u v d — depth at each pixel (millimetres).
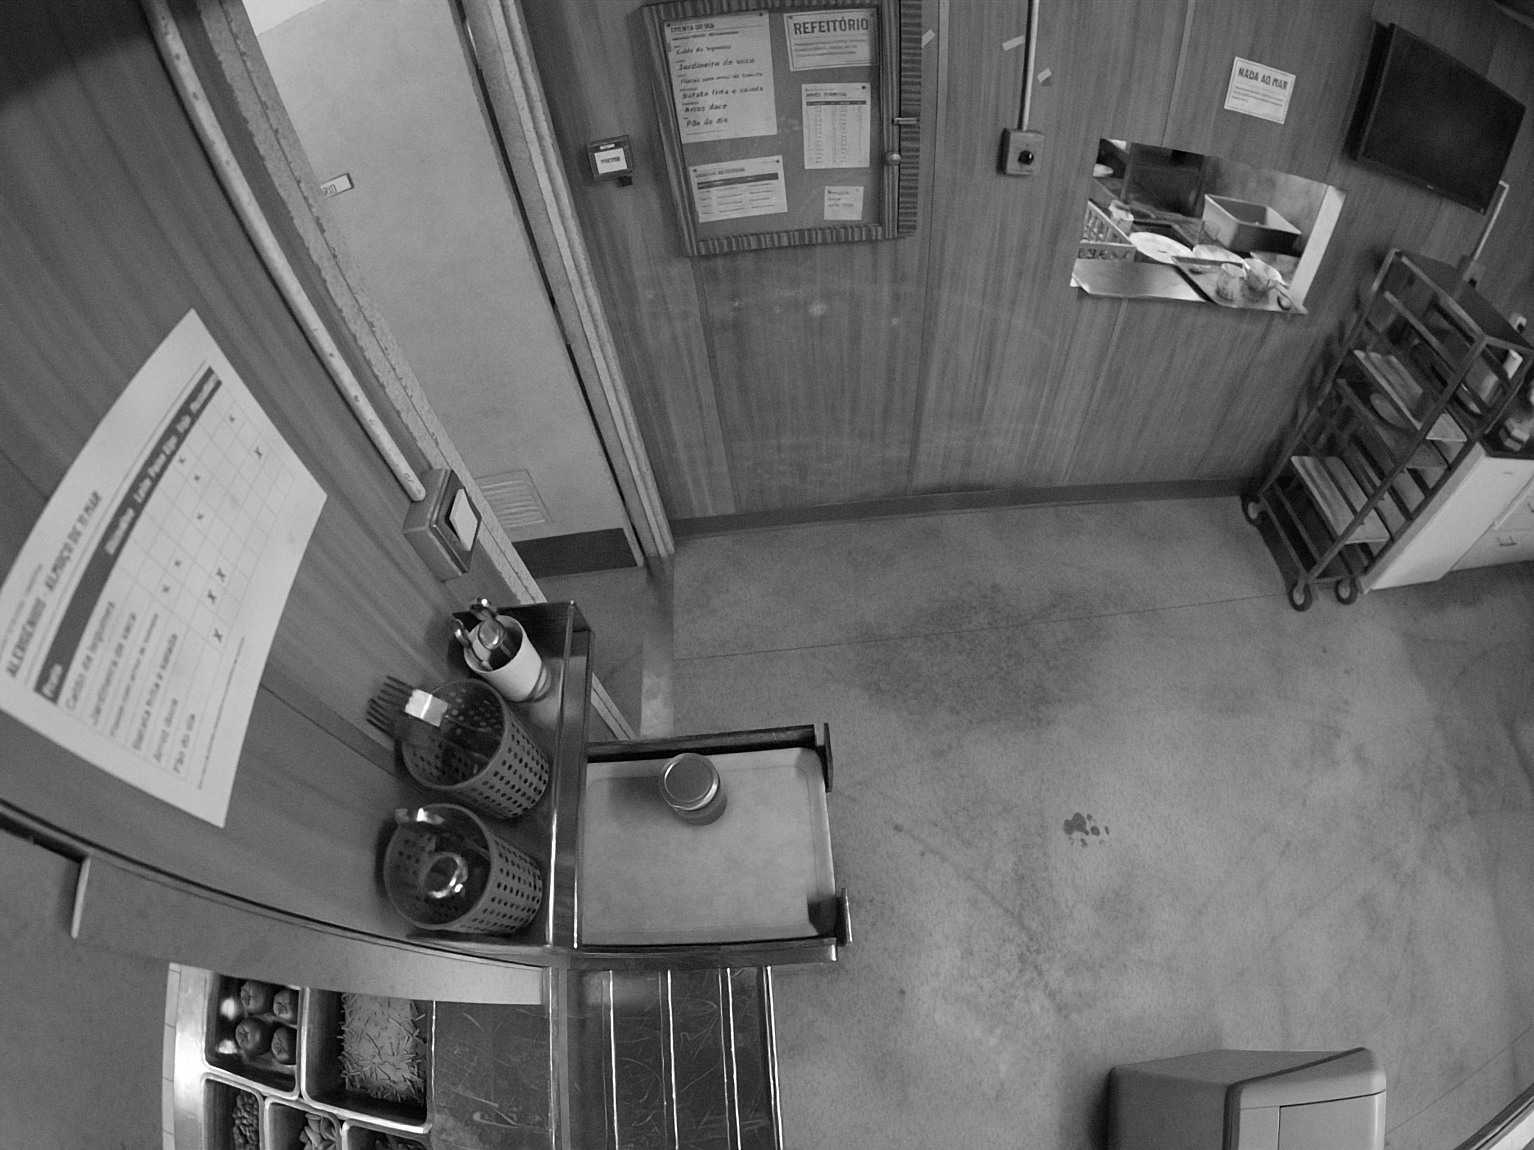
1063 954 1509
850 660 2064
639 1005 862
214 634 351
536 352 1530
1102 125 1137
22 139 138
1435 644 1799
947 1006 1479
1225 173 2050
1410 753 1601
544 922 587
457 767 650
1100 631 2027
